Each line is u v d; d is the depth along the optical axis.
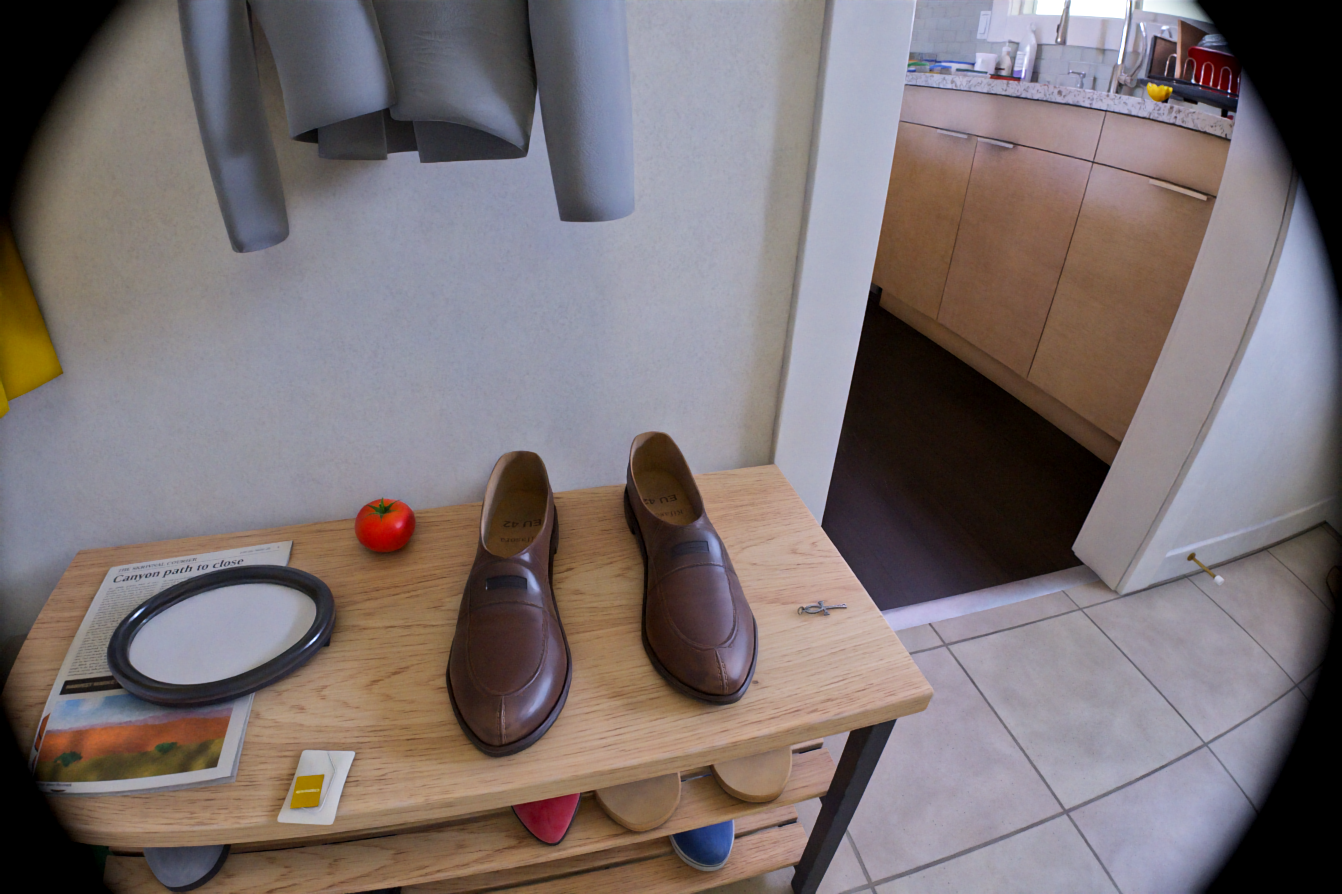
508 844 0.568
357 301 0.558
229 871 0.520
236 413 0.584
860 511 1.415
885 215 2.366
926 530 1.360
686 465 0.627
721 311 0.651
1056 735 0.923
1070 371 1.609
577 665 0.501
